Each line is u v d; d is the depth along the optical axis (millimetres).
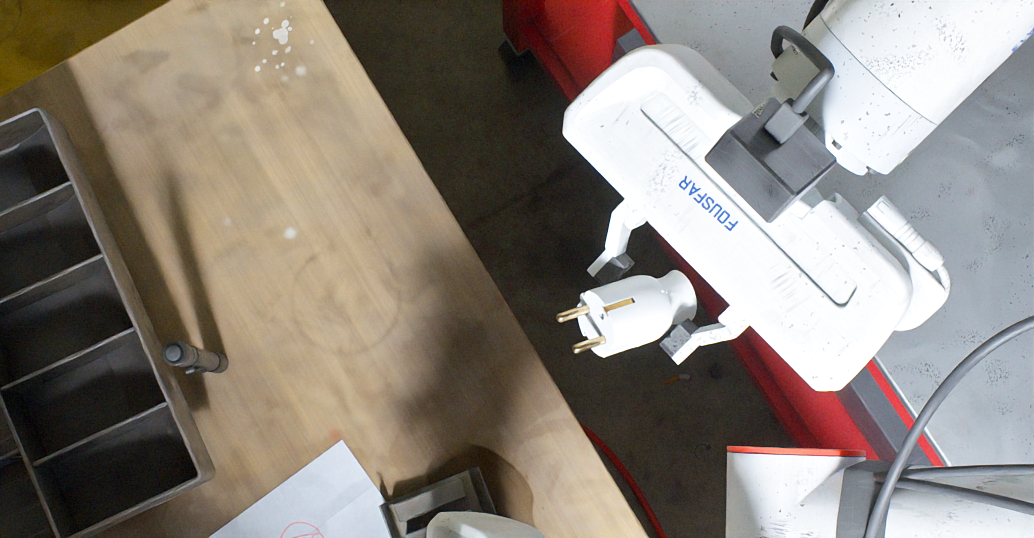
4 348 980
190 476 960
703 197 694
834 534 740
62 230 990
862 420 1613
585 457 1029
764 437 1874
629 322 709
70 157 970
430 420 1033
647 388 1882
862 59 634
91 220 945
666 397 1881
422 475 1027
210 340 1040
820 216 673
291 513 1023
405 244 1049
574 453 1030
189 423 955
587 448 1030
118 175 1056
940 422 1119
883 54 630
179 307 1043
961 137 1149
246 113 1062
